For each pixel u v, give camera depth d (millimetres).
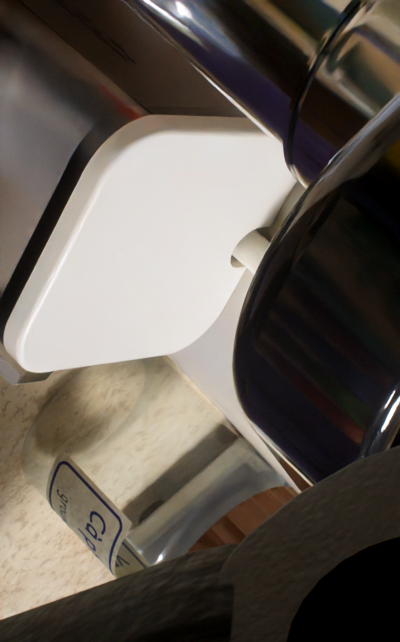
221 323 564
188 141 473
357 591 64
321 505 60
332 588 63
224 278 539
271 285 187
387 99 241
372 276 180
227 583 59
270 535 60
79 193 463
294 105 252
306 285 184
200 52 270
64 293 480
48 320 484
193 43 271
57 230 469
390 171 181
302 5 252
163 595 60
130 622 60
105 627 60
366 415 182
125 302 506
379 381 179
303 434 191
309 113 251
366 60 243
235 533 751
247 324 192
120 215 474
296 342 186
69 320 491
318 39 250
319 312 183
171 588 60
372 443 183
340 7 249
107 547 782
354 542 57
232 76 266
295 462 199
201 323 548
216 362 577
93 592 63
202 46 269
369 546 63
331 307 182
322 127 249
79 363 511
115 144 458
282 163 517
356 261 181
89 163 460
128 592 62
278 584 58
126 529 770
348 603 64
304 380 187
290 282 186
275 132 265
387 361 179
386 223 180
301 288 185
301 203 187
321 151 252
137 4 281
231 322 560
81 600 63
